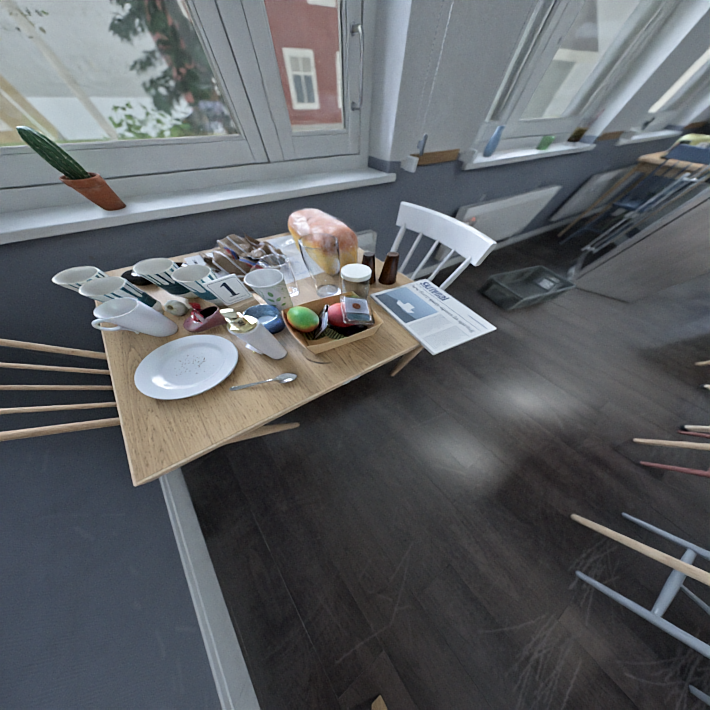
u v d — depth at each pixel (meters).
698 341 1.351
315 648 0.592
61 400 0.671
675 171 1.484
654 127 1.687
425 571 0.690
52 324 0.657
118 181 0.538
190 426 0.301
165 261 0.403
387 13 0.492
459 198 1.098
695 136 1.446
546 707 0.547
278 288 0.360
